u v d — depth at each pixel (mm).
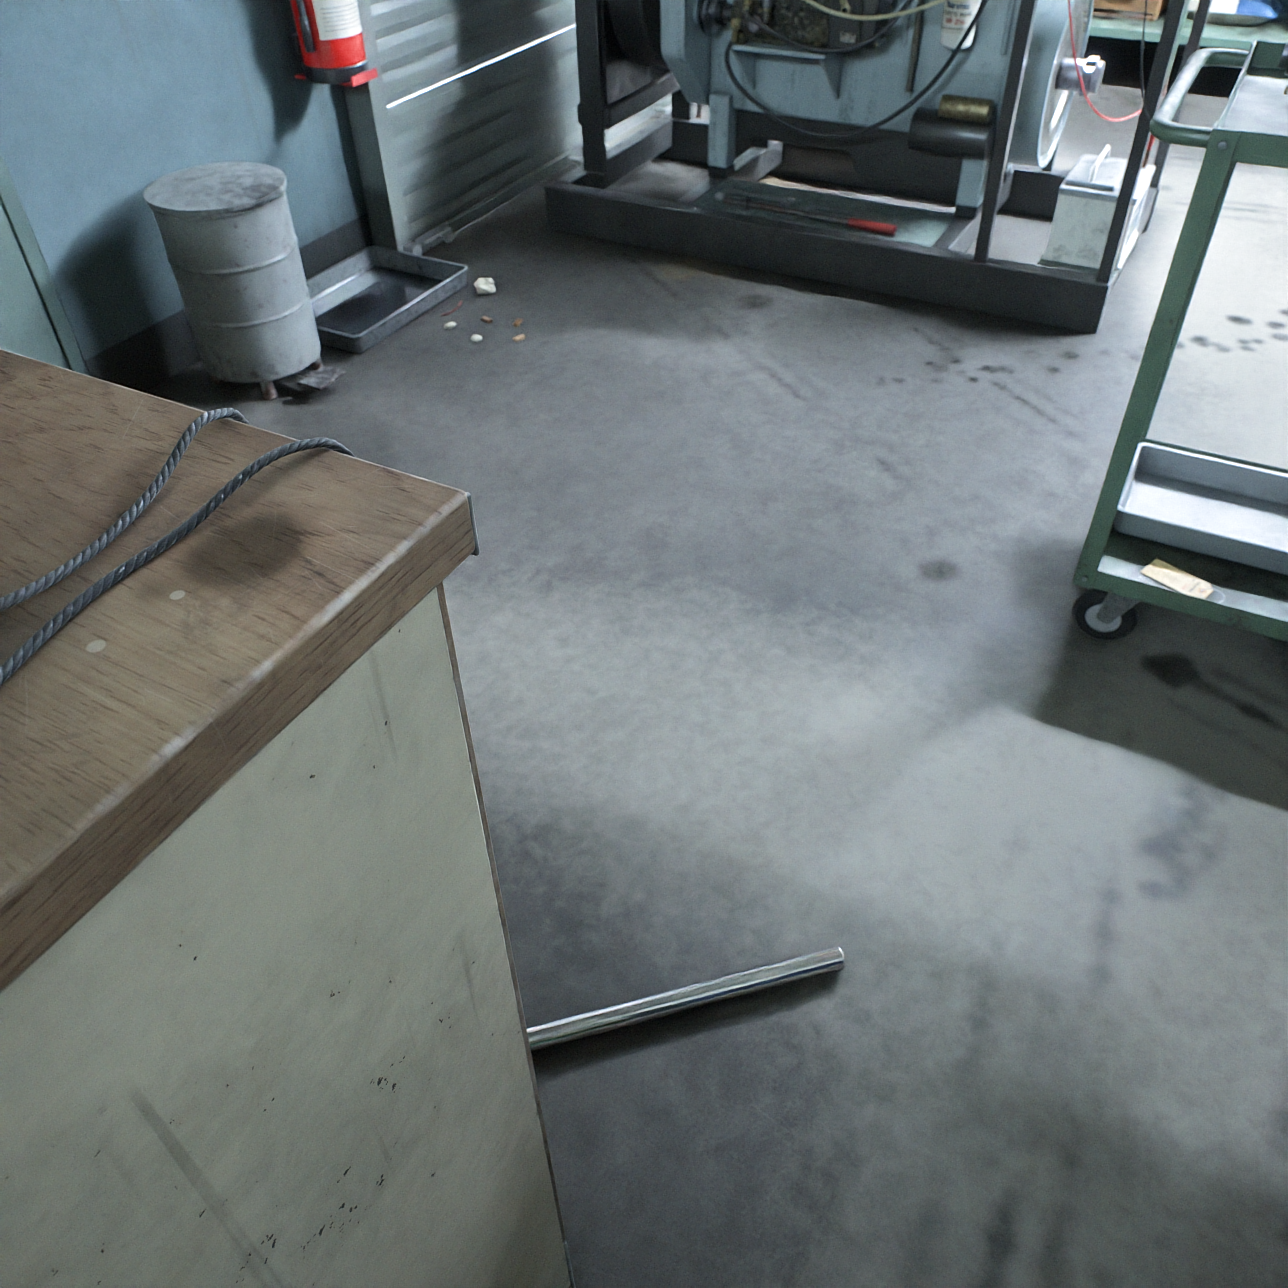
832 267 2818
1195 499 1850
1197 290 2769
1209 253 2941
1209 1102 1210
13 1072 340
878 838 1492
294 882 443
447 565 453
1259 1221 1117
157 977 386
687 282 2865
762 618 1843
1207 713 1657
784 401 2389
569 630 1829
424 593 445
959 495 2105
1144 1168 1159
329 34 2448
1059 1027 1280
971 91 2682
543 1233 912
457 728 523
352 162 2827
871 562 1953
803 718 1665
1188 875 1437
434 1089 627
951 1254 1099
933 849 1476
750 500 2106
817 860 1466
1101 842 1480
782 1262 1097
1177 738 1620
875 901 1416
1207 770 1572
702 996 1290
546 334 2654
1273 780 1556
